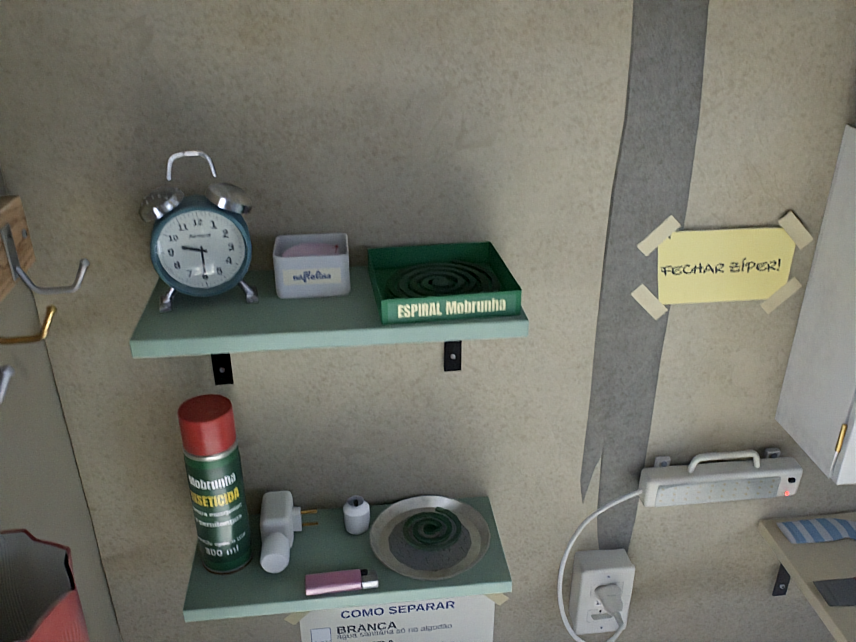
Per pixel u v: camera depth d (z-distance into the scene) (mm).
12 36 704
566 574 1103
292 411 923
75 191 774
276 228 819
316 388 913
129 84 736
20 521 759
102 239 799
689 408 997
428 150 803
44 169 760
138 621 1041
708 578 1143
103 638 978
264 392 906
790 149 854
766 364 982
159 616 1042
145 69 732
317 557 914
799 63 811
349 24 738
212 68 739
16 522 750
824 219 893
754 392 1000
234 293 781
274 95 758
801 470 1016
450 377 929
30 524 781
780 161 859
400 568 897
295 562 907
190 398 897
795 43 801
